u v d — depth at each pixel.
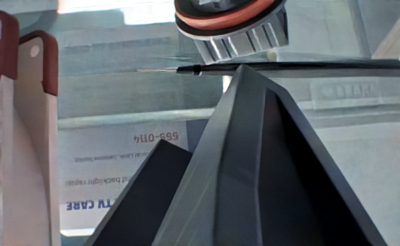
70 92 0.327
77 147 0.282
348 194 0.077
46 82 0.179
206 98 0.330
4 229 0.147
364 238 0.070
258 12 0.130
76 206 0.272
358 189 1.496
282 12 0.146
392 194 1.495
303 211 0.077
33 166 0.170
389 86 0.339
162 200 0.102
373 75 0.251
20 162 0.165
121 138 0.283
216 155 0.065
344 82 0.338
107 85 0.330
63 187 0.275
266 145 0.083
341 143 1.537
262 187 0.075
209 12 0.134
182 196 0.064
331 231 0.075
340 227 0.074
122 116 0.327
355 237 0.071
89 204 0.272
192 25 0.136
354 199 0.077
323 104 0.339
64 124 0.331
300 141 0.085
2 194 0.150
